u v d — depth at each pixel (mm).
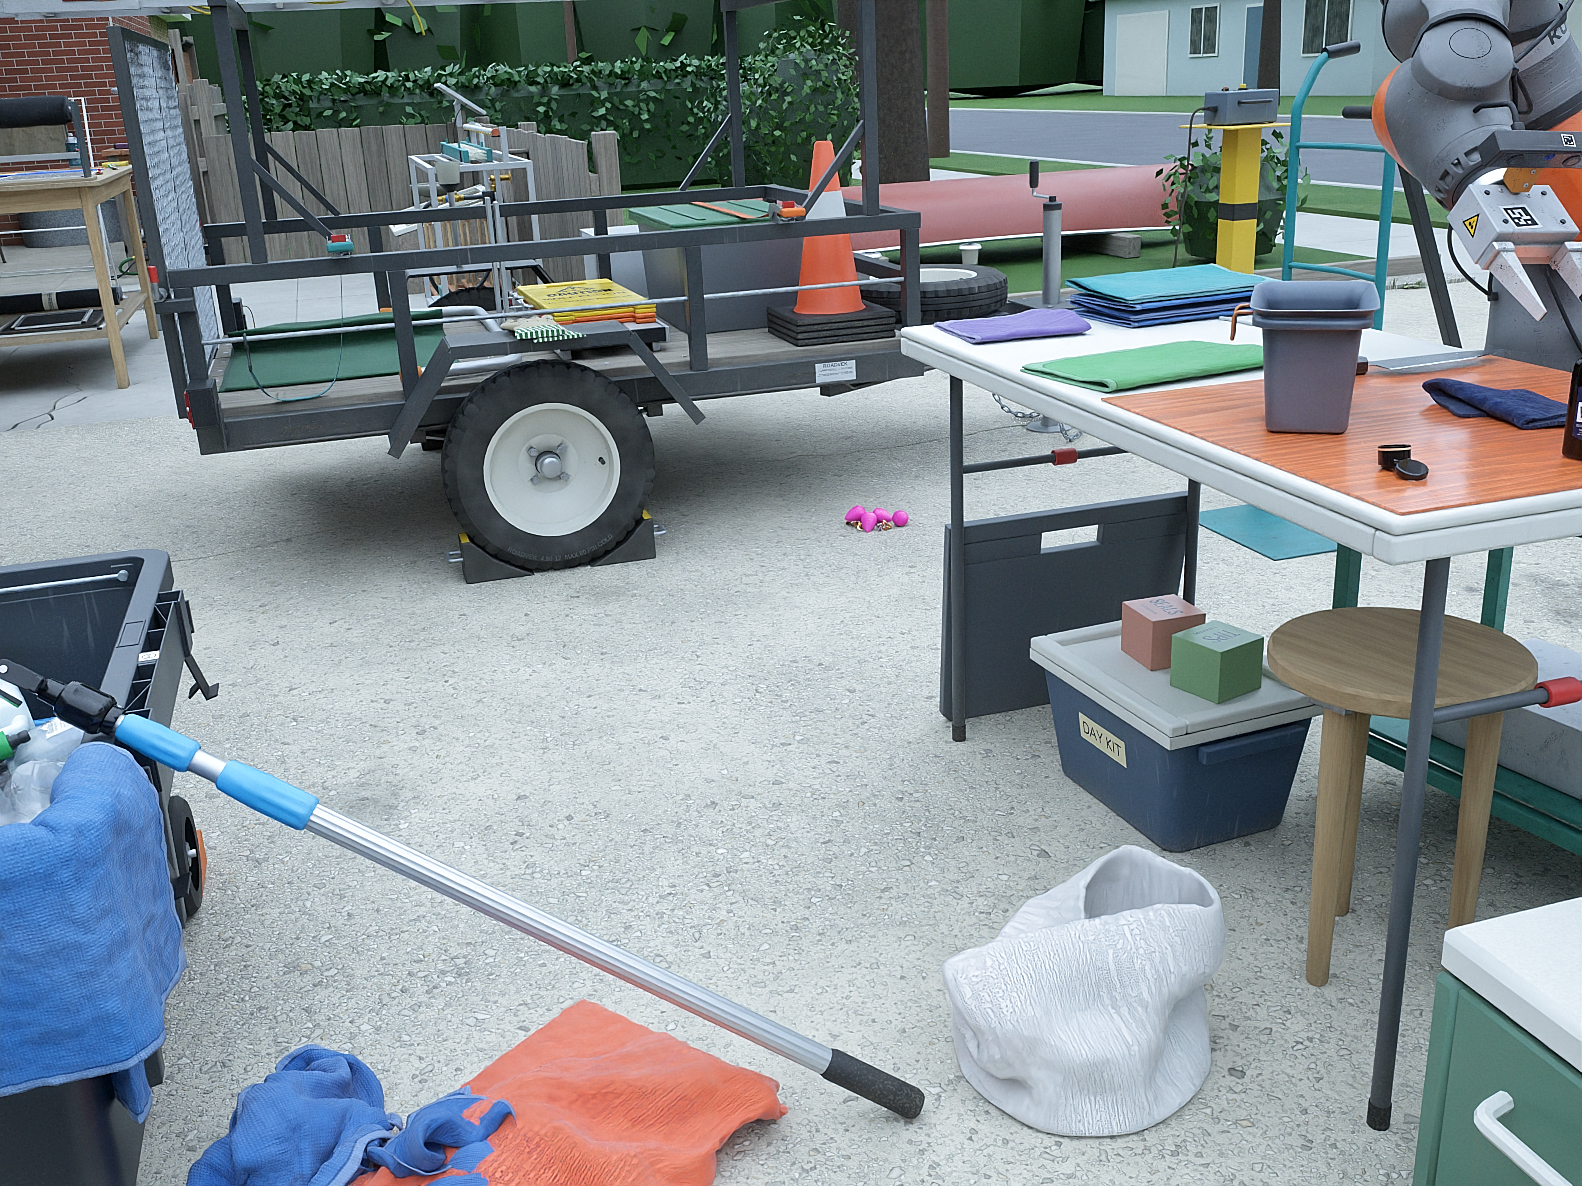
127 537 4118
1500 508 1354
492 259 3505
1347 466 1487
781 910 2127
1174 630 2311
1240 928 2028
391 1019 1922
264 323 7891
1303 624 1902
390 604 3476
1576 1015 1217
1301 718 2184
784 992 1937
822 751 2617
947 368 2258
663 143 15406
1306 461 1512
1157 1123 1667
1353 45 3524
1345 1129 1643
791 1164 1632
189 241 4030
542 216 7336
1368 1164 1590
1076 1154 1626
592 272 4979
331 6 4284
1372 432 1612
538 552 3607
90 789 1373
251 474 4740
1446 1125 1380
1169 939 1794
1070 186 8474
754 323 4170
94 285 9932
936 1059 1792
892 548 3699
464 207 4661
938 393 5412
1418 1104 1676
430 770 2619
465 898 1578
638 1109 1641
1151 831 2248
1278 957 1959
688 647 3124
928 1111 1704
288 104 14363
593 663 3063
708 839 2335
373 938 2108
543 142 6958
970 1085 1744
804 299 3946
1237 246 4777
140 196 3277
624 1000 1937
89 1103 1445
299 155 9951
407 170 10182
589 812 2440
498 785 2550
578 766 2606
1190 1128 1656
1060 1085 1702
